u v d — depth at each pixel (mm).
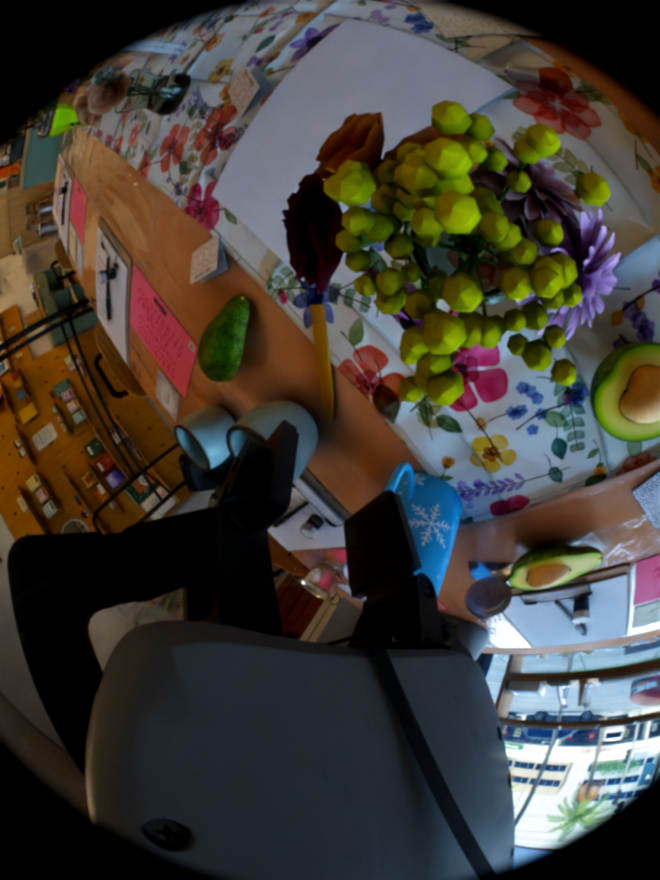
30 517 1117
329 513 417
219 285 256
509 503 242
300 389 295
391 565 87
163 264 273
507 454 215
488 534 284
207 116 105
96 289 414
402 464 233
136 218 235
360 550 104
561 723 698
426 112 74
